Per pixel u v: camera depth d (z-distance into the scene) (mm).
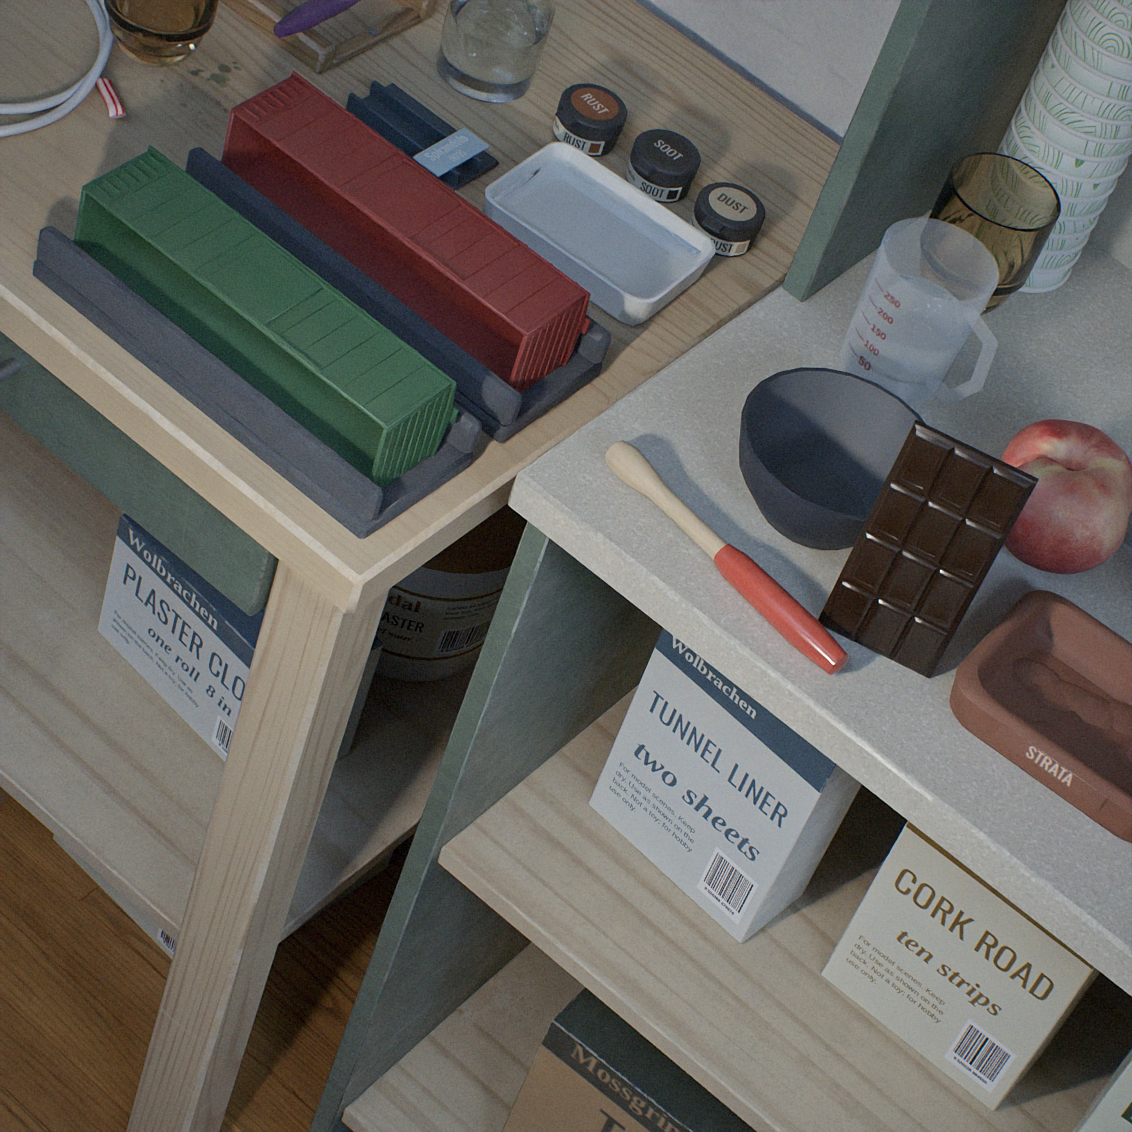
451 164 1873
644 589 1613
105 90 1846
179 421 1676
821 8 2001
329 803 2201
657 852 1959
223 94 1889
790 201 1968
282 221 1760
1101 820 1556
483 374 1712
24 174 1786
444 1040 2247
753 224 1893
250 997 2081
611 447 1644
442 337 1724
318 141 1761
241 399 1652
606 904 1935
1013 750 1566
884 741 1566
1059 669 1630
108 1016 2324
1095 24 1726
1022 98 1809
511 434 1733
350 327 1655
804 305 1801
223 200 1782
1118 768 1589
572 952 1901
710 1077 1866
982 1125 1891
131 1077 2291
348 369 1632
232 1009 2064
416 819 2212
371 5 1996
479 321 1776
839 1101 1875
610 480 1649
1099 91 1748
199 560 1774
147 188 1691
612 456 1642
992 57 1792
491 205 1840
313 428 1676
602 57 2024
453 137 1893
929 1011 1890
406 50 1972
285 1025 2361
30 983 2326
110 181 1688
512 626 1753
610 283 1814
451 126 1921
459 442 1690
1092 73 1744
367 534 1645
